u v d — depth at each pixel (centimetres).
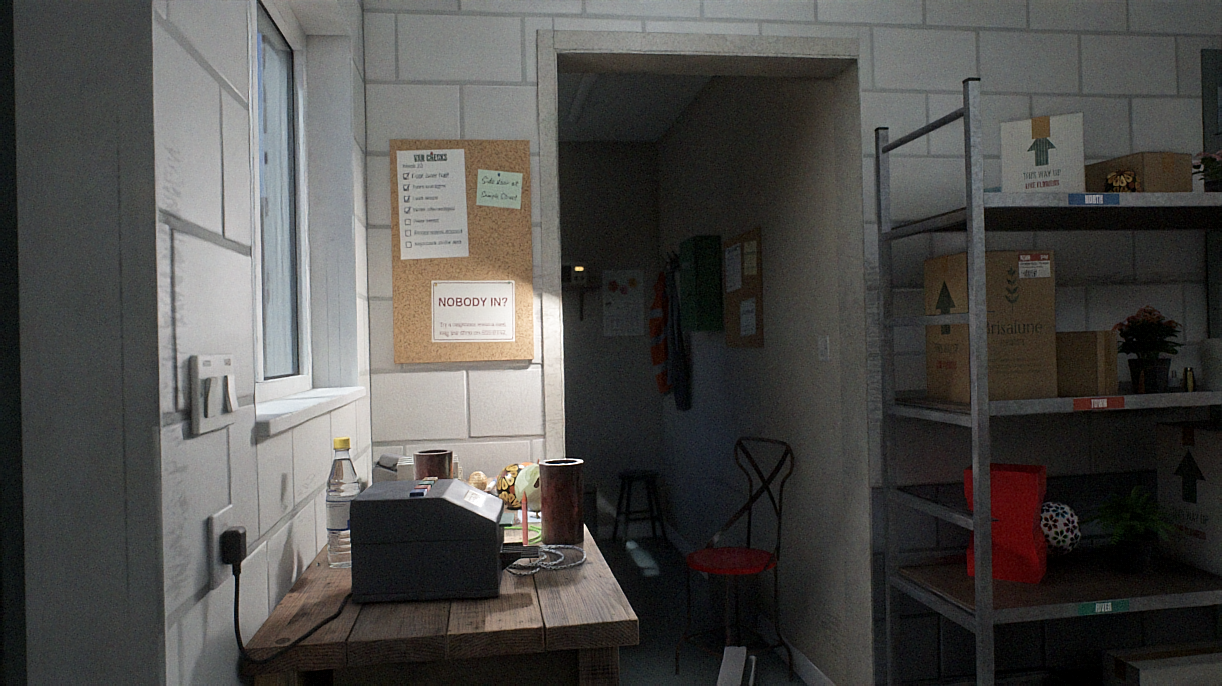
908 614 292.6
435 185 268.3
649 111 544.1
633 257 624.2
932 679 293.8
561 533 173.7
